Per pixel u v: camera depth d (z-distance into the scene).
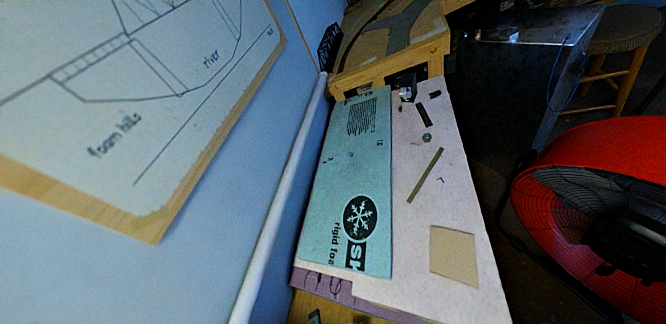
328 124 1.107
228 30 0.568
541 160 0.722
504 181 1.224
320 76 1.048
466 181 0.551
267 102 0.696
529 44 0.766
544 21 0.784
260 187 0.626
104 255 0.313
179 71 0.437
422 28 0.850
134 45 0.370
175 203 0.405
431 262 0.480
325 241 0.649
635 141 0.532
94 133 0.313
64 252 0.279
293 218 0.764
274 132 0.714
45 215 0.268
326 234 0.663
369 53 0.987
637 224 0.527
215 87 0.513
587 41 0.750
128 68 0.359
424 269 0.486
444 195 0.561
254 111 0.635
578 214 0.790
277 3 0.812
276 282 0.647
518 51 0.810
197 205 0.448
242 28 0.617
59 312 0.271
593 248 0.659
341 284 0.583
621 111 1.116
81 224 0.295
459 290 0.431
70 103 0.294
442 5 0.949
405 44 0.845
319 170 0.874
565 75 0.775
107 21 0.340
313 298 0.663
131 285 0.338
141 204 0.356
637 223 0.528
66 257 0.280
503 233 1.061
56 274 0.272
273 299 0.628
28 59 0.265
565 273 0.872
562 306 0.848
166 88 0.411
